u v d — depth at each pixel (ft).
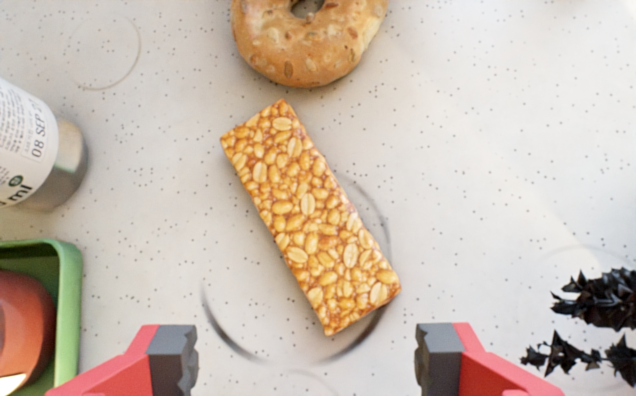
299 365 0.845
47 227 0.972
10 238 0.980
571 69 0.873
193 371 0.466
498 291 0.819
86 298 0.930
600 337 0.780
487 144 0.870
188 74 0.991
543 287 0.809
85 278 0.938
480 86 0.892
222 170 0.938
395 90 0.916
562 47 0.883
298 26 0.883
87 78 1.026
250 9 0.898
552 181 0.840
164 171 0.957
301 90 0.946
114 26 1.041
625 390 0.759
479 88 0.892
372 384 0.820
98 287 0.930
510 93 0.881
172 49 1.008
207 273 0.903
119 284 0.925
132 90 1.003
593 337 0.782
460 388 0.429
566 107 0.861
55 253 0.944
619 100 0.849
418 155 0.885
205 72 0.986
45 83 1.040
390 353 0.826
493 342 0.804
